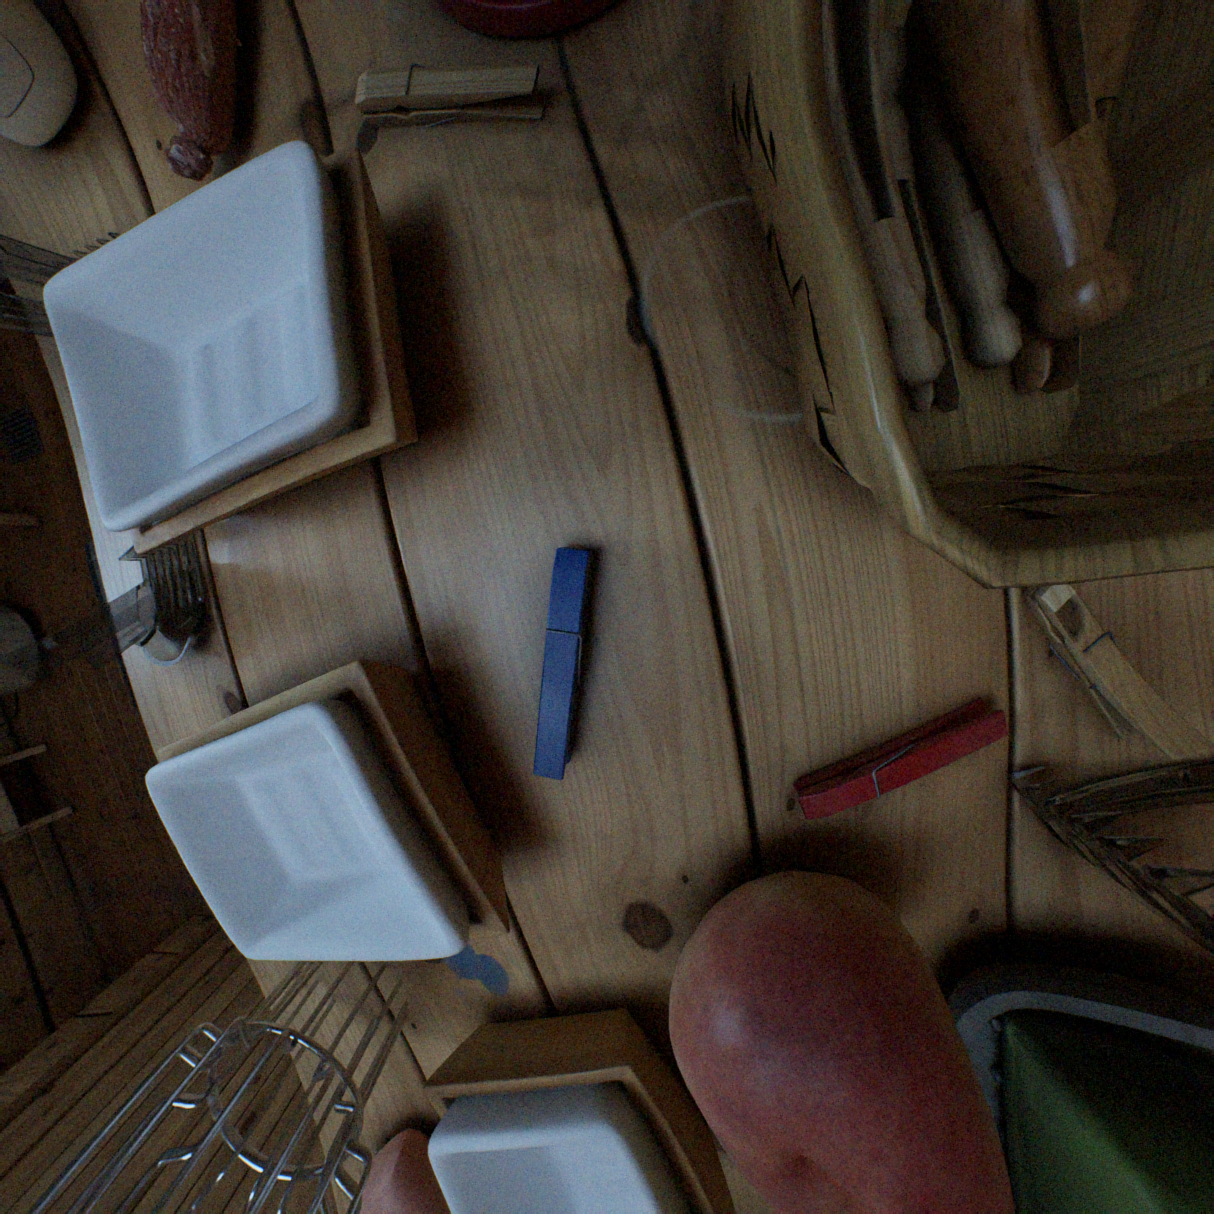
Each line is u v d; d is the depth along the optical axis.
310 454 0.108
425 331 0.136
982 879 0.127
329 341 0.089
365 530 0.148
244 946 0.127
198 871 0.126
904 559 0.122
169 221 0.093
